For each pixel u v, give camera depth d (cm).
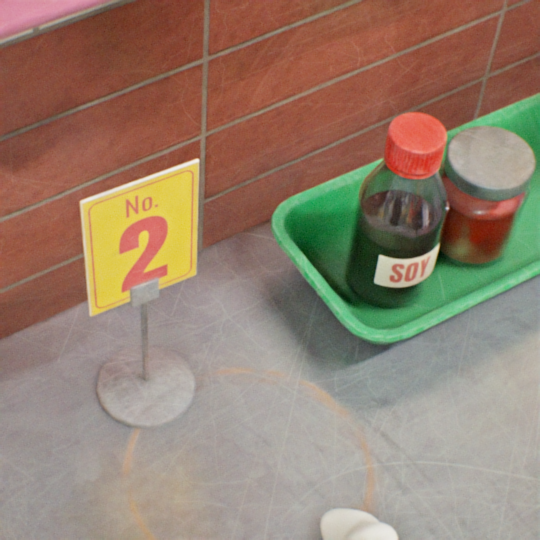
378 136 85.3
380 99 82.3
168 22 65.6
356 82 79.4
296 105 77.3
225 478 66.0
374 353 71.9
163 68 67.9
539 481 67.1
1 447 66.3
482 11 82.1
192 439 67.4
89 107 66.6
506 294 75.4
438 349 72.4
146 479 65.6
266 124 76.9
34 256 72.7
